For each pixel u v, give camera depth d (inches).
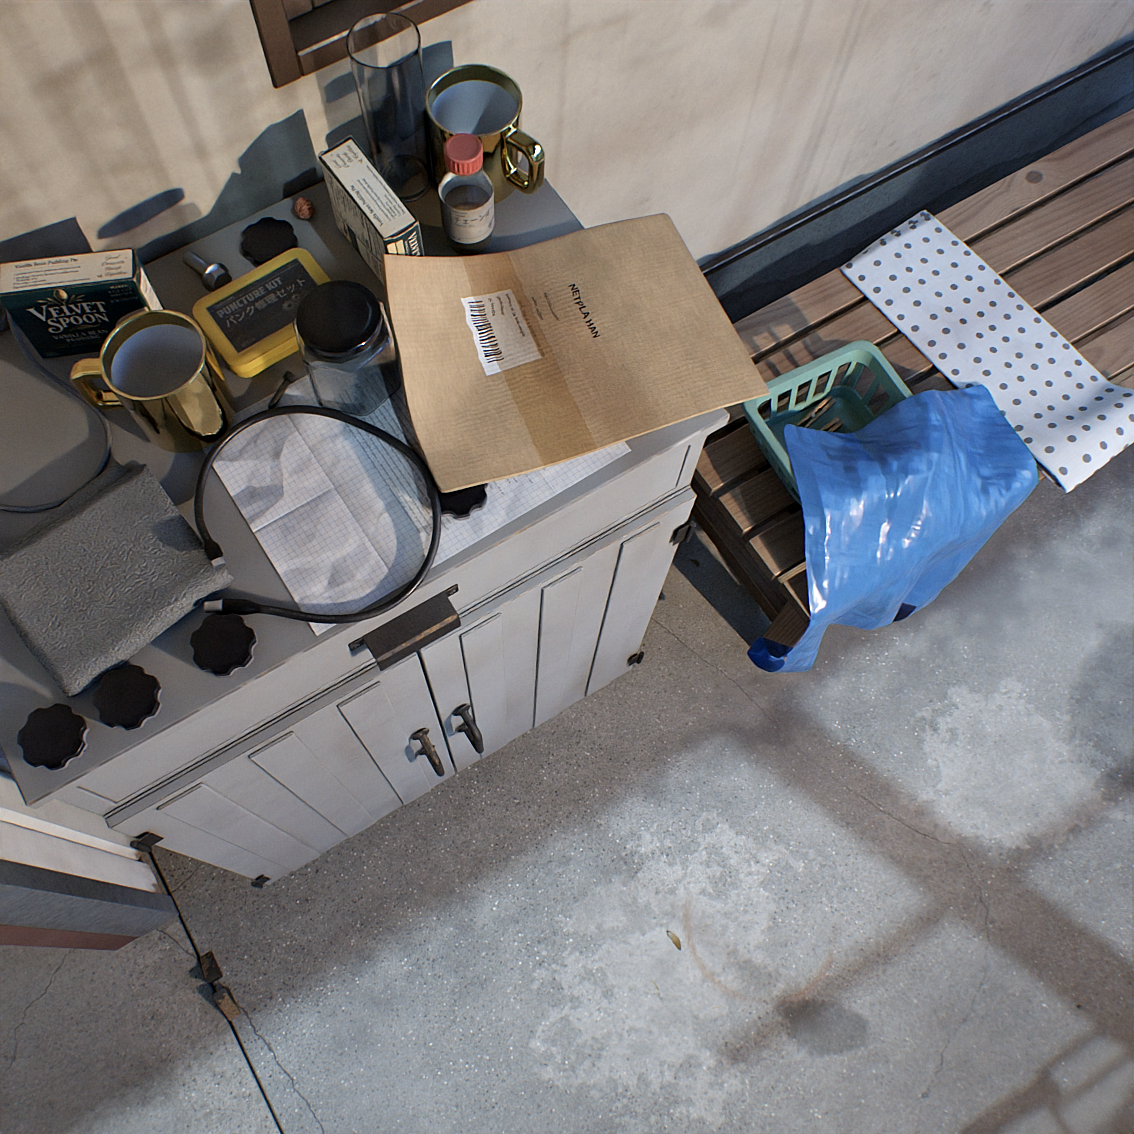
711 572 68.27
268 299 35.43
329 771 44.95
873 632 66.69
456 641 39.44
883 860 61.74
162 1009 59.36
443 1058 58.28
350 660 36.63
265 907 61.25
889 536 49.84
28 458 34.73
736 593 67.74
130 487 33.72
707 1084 57.65
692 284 36.97
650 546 42.19
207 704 31.72
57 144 32.07
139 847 38.51
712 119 49.42
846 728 64.54
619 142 47.06
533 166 35.54
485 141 35.01
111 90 31.52
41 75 29.95
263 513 33.88
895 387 50.68
